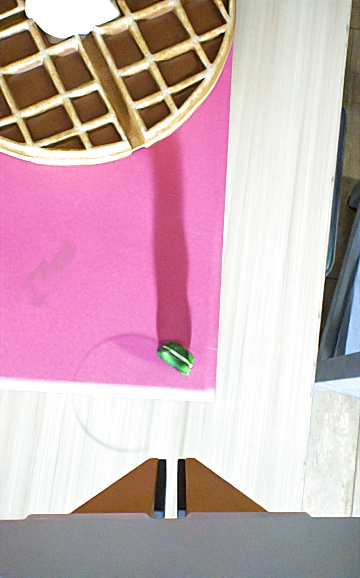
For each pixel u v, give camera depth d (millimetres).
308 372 343
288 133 363
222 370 343
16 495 332
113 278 349
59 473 334
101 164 359
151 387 341
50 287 348
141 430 338
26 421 338
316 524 95
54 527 95
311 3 375
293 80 368
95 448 336
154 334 345
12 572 83
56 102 347
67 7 341
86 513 116
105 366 342
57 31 350
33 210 354
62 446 336
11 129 349
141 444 337
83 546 89
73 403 339
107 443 337
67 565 84
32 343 344
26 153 344
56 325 345
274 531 93
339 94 367
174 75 355
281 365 344
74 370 342
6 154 359
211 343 345
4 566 84
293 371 343
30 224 353
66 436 337
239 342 345
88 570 83
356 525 95
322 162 361
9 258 350
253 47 371
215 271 351
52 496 332
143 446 337
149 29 359
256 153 361
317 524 95
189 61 356
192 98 347
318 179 359
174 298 348
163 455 336
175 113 346
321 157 361
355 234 1141
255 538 91
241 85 367
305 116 365
